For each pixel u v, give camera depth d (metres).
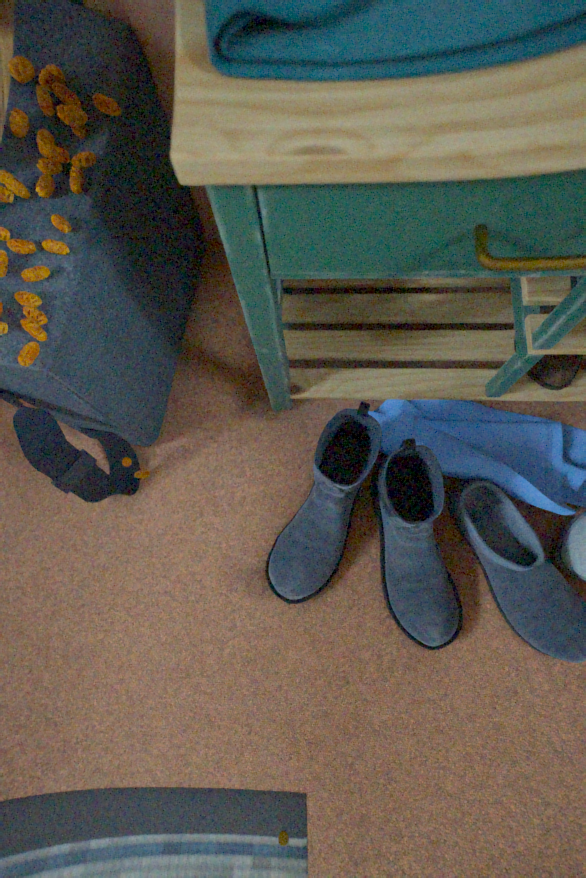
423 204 0.328
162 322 0.696
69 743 0.657
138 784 0.640
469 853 0.607
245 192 0.322
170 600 0.697
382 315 0.736
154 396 0.706
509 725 0.634
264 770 0.635
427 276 0.413
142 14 0.545
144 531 0.725
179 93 0.293
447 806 0.617
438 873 0.604
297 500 0.725
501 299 0.733
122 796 0.634
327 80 0.288
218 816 0.622
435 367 0.770
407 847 0.610
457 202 0.325
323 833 0.616
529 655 0.654
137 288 0.604
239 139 0.283
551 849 0.607
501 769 0.624
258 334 0.516
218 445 0.755
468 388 0.698
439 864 0.606
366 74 0.286
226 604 0.691
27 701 0.673
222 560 0.708
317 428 0.754
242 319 0.812
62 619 0.698
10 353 0.452
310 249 0.377
